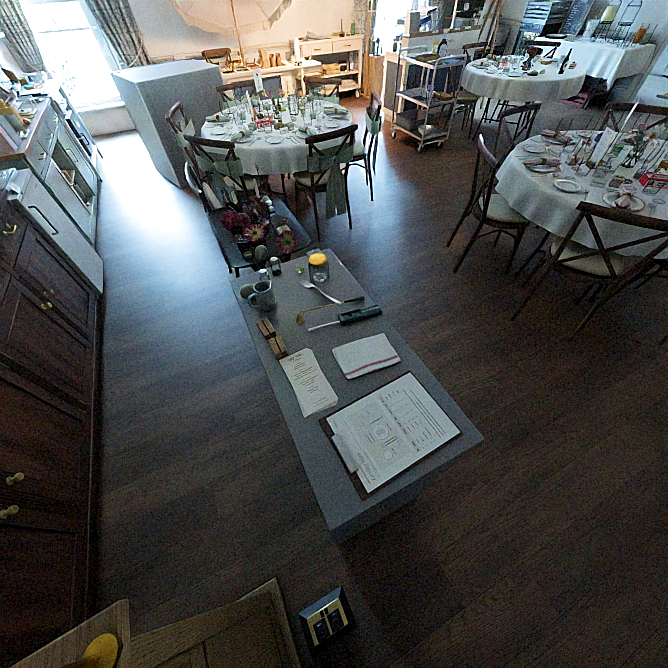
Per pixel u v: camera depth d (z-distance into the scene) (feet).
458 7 18.969
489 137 14.185
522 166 6.563
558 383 5.959
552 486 4.810
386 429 2.558
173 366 6.487
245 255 4.714
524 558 4.246
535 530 4.449
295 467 5.107
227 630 2.429
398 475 2.327
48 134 8.838
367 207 10.460
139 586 4.176
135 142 15.152
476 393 5.875
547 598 3.975
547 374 6.094
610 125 14.703
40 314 5.192
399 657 3.678
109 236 9.782
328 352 3.097
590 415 5.528
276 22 15.822
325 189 8.361
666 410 5.546
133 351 6.777
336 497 2.253
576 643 3.708
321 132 8.261
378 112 8.600
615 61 14.298
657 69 19.959
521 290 7.644
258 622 3.177
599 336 6.658
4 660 2.786
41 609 3.283
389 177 11.864
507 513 4.595
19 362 4.307
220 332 7.055
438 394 2.761
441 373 6.182
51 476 4.095
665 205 5.395
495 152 8.275
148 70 10.184
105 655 1.194
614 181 5.790
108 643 1.220
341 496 2.256
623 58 14.147
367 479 2.315
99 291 7.667
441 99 12.122
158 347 6.828
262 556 4.348
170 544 4.472
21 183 6.134
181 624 1.835
